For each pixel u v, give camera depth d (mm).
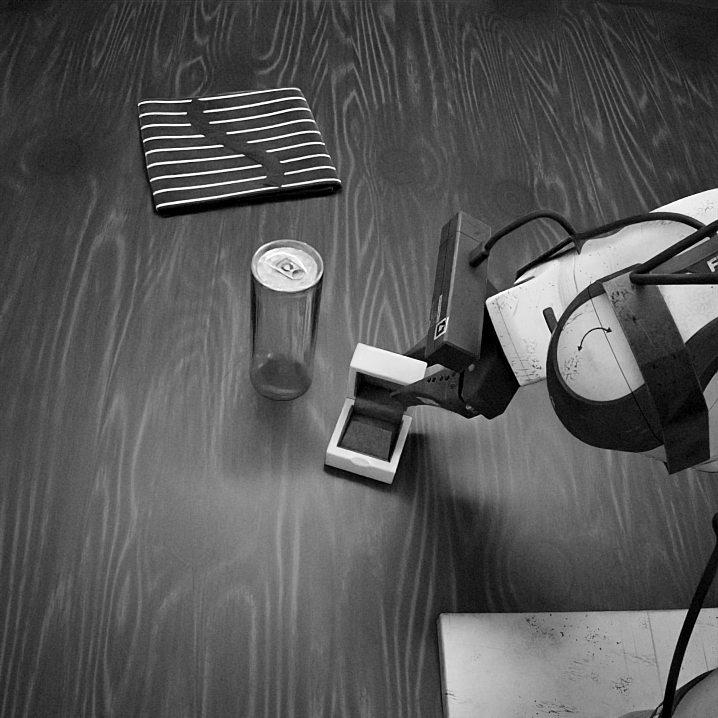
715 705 436
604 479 782
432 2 1246
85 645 648
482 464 780
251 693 640
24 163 959
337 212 954
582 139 1080
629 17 1288
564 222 603
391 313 875
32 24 1129
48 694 622
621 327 461
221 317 851
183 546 706
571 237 602
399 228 949
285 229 931
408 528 736
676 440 480
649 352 451
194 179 949
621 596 714
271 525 725
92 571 684
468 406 668
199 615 672
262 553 709
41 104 1025
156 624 664
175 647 655
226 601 682
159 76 1076
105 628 658
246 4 1196
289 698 640
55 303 843
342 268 905
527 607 702
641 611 690
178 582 687
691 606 409
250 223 932
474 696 638
